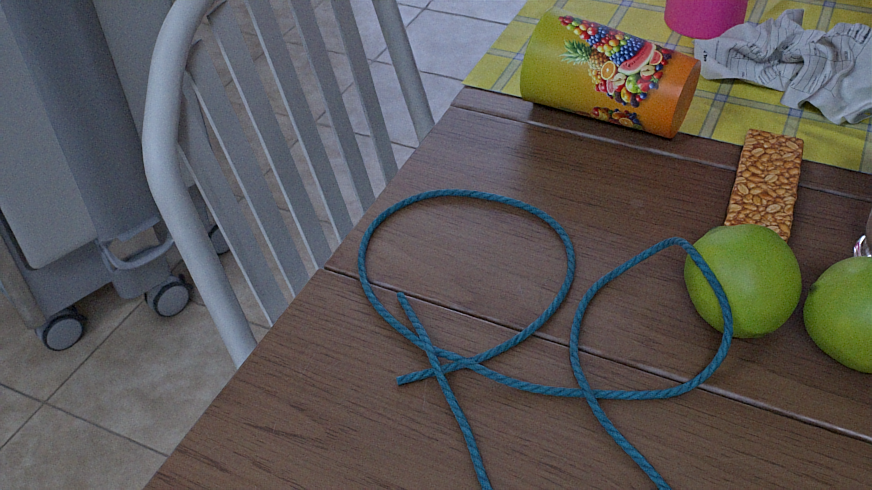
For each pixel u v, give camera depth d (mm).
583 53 684
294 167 864
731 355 544
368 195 984
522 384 528
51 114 1244
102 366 1566
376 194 1883
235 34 773
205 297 728
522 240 630
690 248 535
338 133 920
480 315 580
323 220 1830
